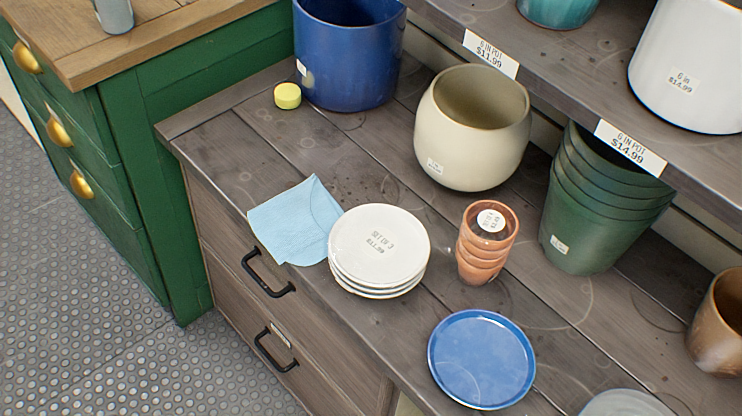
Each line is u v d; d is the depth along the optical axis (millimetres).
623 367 941
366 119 1217
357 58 1118
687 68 645
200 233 1416
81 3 1150
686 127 685
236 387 1659
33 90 1460
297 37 1148
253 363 1701
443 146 1002
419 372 918
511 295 1003
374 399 1119
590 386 920
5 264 1835
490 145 983
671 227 1071
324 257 1021
